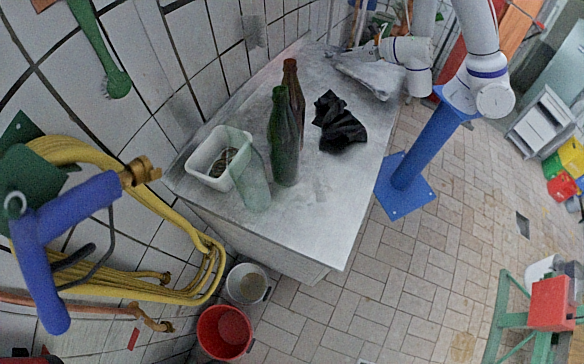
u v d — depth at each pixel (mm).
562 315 501
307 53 796
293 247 485
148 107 352
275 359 1104
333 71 743
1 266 121
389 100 690
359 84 716
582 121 1015
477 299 1240
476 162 1702
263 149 582
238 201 522
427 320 1199
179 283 743
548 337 647
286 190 537
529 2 532
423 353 1118
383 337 1163
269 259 855
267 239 502
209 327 1046
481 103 544
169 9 215
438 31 1437
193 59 388
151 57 289
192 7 289
